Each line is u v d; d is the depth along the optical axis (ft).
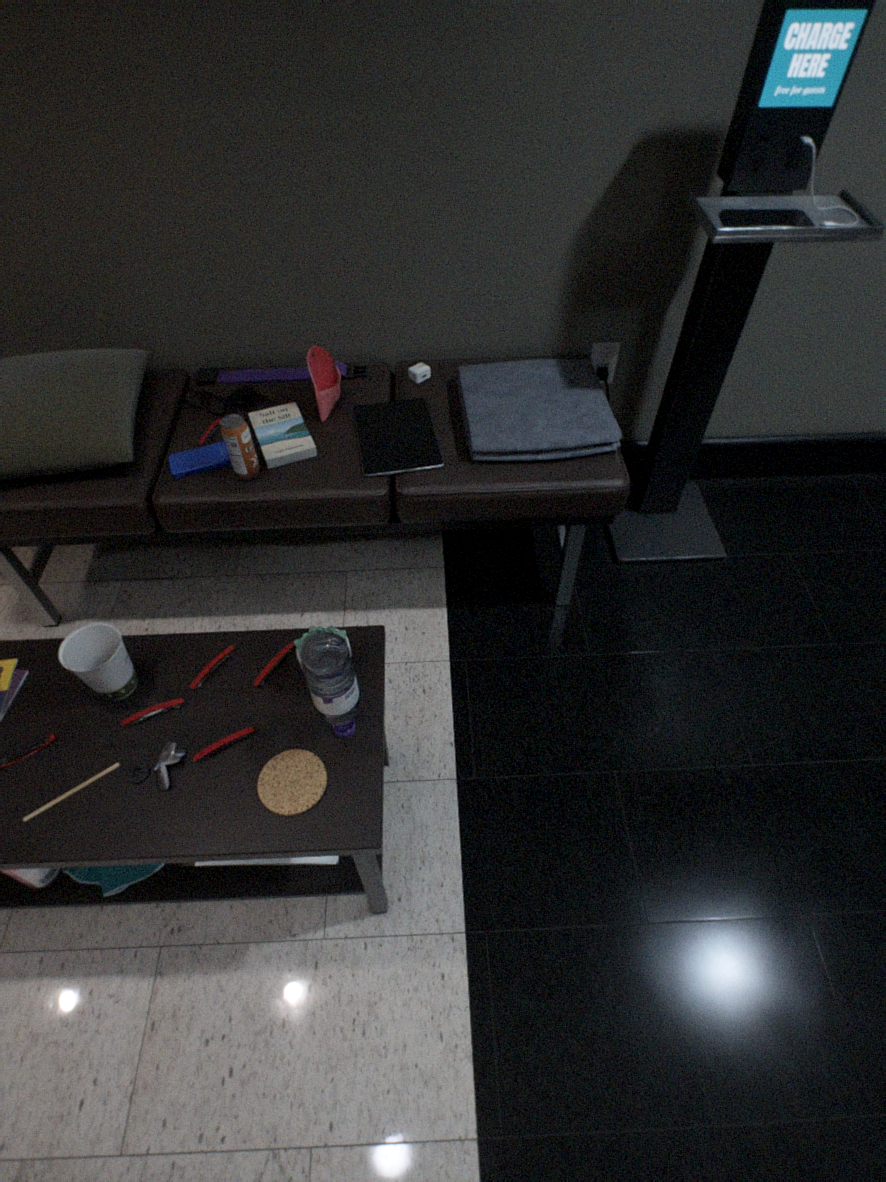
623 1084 3.632
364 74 4.070
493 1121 3.540
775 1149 3.446
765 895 4.231
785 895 4.229
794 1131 3.490
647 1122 3.526
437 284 5.107
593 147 4.428
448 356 5.585
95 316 5.187
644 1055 3.713
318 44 3.947
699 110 4.285
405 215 4.712
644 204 4.717
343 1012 3.865
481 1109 3.573
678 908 4.191
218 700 3.487
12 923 4.186
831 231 3.790
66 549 6.210
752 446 6.374
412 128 4.303
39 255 4.813
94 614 5.725
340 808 3.116
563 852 4.420
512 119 4.286
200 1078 3.673
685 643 5.454
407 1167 3.425
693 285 5.192
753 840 4.449
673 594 5.776
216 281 5.018
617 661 5.354
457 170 4.503
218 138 4.299
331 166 4.453
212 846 3.013
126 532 4.633
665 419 5.498
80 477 4.608
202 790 3.179
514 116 4.273
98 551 6.189
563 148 4.426
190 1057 3.735
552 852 4.421
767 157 3.979
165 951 4.076
